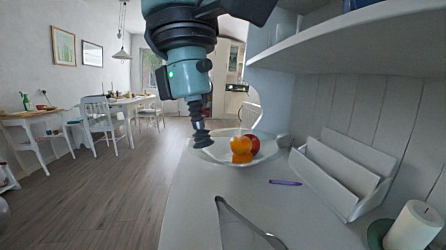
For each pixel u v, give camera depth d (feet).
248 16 0.206
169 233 0.594
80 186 2.578
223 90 13.209
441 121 0.648
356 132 1.264
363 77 1.146
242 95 14.217
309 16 1.690
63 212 1.687
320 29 0.546
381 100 1.023
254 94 4.192
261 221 0.829
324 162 1.324
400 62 0.608
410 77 0.795
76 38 3.394
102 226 1.971
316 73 1.667
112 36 6.039
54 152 2.914
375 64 0.781
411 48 0.422
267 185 1.197
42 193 1.703
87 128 4.085
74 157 3.512
